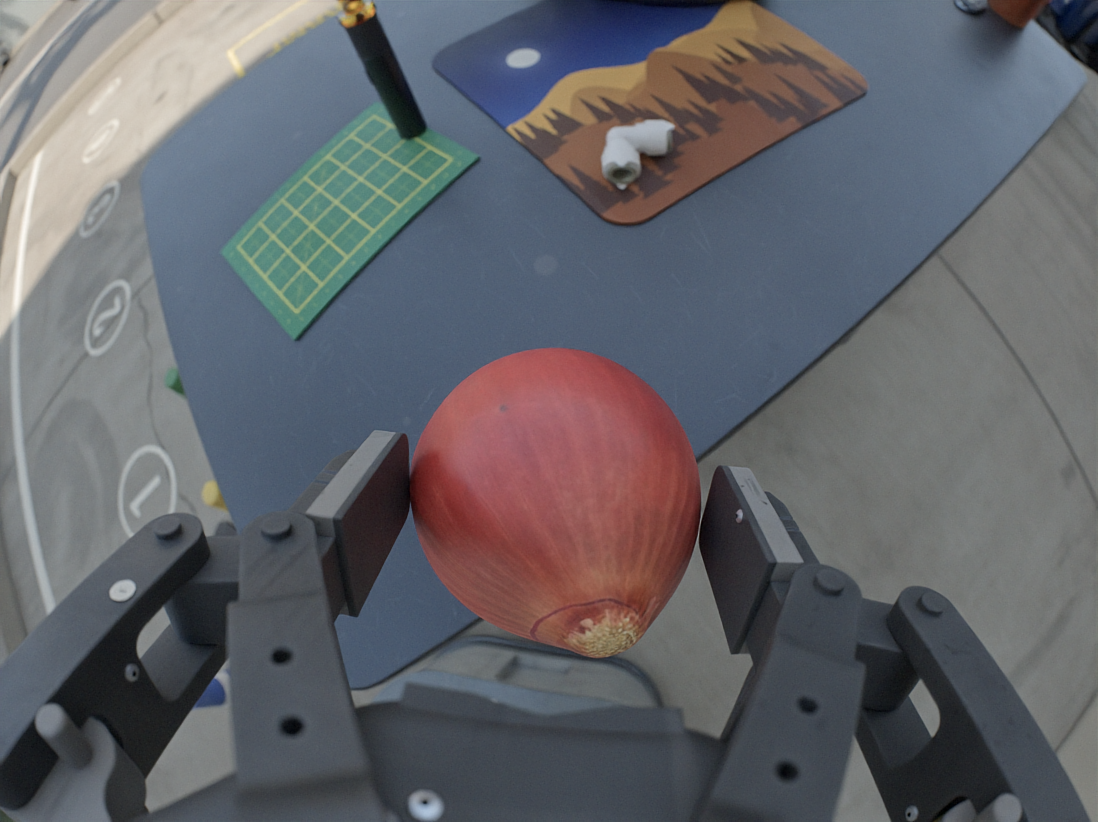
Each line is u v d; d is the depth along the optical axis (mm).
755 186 304
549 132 329
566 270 304
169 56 1815
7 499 1248
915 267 279
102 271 1399
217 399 316
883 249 284
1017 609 810
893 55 328
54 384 1315
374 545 94
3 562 1156
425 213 327
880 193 294
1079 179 1027
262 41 1619
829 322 277
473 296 307
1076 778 522
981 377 950
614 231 307
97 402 1248
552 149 325
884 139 305
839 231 290
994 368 949
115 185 1536
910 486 924
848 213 293
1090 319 924
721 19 348
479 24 380
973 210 283
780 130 311
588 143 323
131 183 1508
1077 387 895
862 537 917
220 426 310
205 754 952
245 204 358
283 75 404
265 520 70
